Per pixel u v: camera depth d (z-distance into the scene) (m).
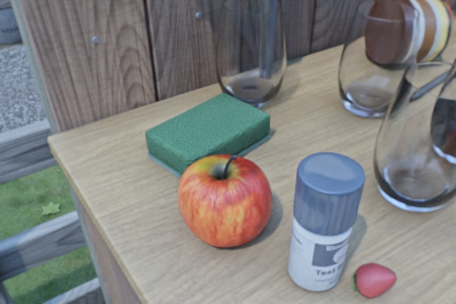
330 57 0.626
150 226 0.369
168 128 0.427
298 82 0.568
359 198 0.269
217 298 0.313
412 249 0.348
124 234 0.362
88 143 0.464
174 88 0.540
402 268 0.333
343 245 0.289
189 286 0.322
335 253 0.290
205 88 0.556
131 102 0.516
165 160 0.419
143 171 0.426
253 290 0.319
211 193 0.313
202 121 0.436
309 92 0.547
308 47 0.634
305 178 0.264
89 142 0.465
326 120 0.496
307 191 0.263
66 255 1.464
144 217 0.377
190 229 0.340
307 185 0.260
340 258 0.297
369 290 0.299
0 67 2.581
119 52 0.474
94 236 0.559
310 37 0.626
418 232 0.362
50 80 0.448
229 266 0.336
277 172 0.424
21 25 0.443
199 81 0.556
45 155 0.805
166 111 0.513
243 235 0.326
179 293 0.317
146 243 0.354
